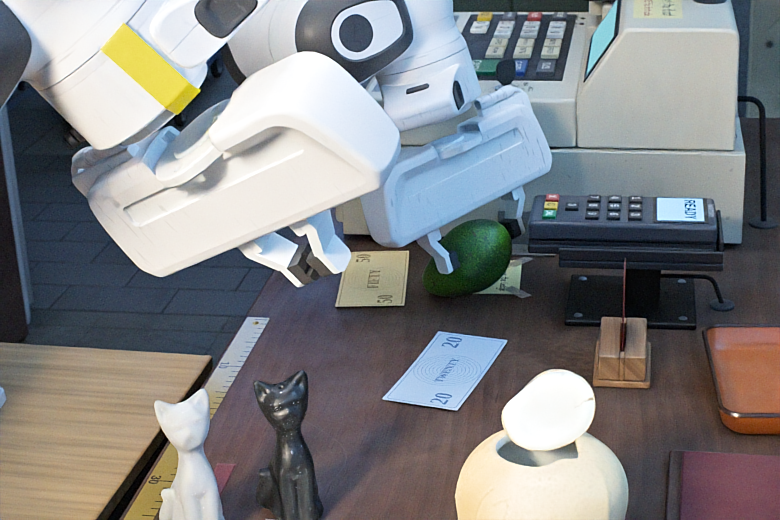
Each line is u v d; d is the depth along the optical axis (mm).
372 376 1267
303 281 850
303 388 1027
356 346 1324
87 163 842
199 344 3492
